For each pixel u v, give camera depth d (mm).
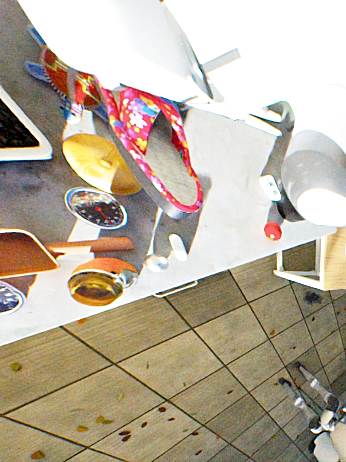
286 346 1754
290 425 2174
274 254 1392
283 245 619
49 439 923
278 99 187
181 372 1224
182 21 139
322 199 192
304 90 181
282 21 130
